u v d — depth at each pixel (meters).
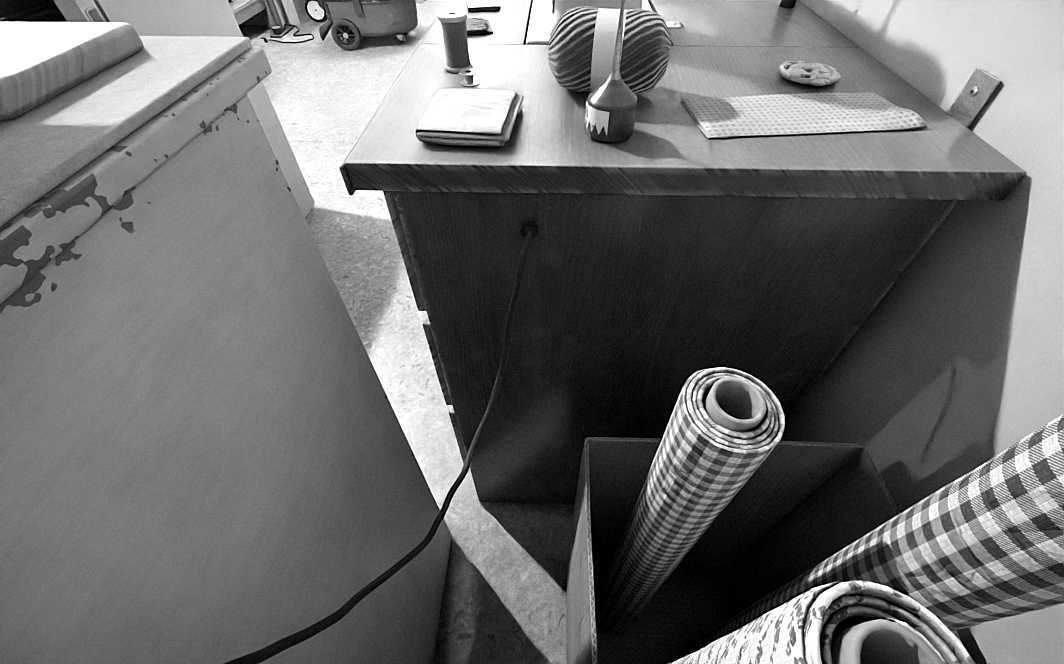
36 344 0.164
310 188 1.745
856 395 0.557
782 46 0.560
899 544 0.289
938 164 0.365
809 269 0.449
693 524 0.363
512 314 0.431
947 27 0.438
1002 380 0.377
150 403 0.212
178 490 0.229
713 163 0.367
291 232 0.322
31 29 0.238
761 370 0.574
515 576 0.844
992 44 0.393
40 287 0.165
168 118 0.214
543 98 0.455
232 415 0.267
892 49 0.510
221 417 0.258
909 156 0.374
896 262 0.439
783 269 0.450
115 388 0.194
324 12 3.158
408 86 0.476
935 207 0.393
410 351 1.205
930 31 0.458
